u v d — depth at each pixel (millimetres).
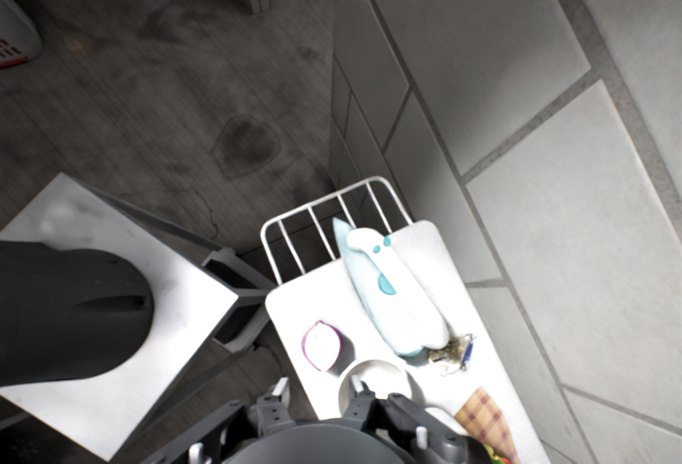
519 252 379
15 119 1140
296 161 1310
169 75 1253
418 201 591
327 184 1324
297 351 392
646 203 222
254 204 1261
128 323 376
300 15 1379
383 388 385
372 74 533
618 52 199
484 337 439
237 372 1187
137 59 1237
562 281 333
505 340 515
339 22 562
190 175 1229
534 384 490
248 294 510
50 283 296
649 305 254
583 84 227
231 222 1239
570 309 341
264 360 1209
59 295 299
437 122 418
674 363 257
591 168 248
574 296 327
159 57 1253
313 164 1321
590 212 266
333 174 1244
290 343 391
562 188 282
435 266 436
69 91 1182
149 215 595
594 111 227
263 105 1309
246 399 1183
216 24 1308
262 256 1247
